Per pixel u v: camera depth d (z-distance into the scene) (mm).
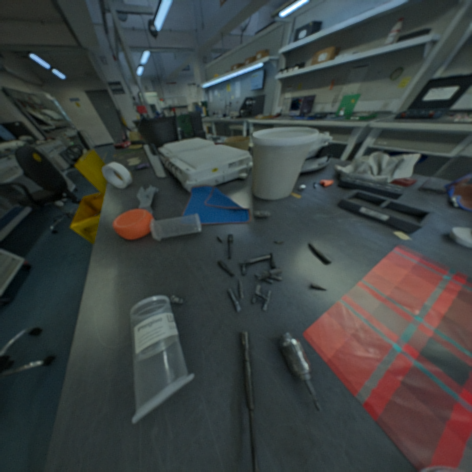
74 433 150
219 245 332
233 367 176
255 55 2676
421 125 1117
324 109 2085
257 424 144
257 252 306
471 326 184
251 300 234
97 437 147
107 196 599
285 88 2454
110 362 191
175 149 719
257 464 121
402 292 221
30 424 691
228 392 161
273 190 432
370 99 1695
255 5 2382
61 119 4639
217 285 259
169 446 139
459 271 238
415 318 195
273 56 2418
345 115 1815
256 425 143
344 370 165
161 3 2335
